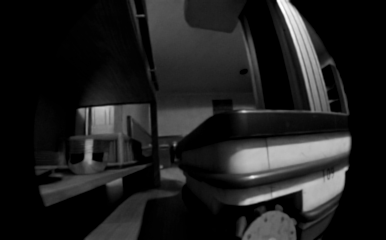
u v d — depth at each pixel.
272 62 0.445
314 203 0.201
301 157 0.203
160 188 0.967
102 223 0.444
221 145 0.192
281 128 0.183
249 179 0.162
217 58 3.999
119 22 0.412
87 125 3.212
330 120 0.215
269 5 0.411
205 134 0.207
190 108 6.132
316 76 0.357
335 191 0.219
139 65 0.655
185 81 5.160
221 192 0.194
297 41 0.361
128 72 0.698
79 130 1.223
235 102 6.456
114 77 0.722
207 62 4.156
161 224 0.431
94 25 0.398
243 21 0.575
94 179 0.255
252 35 0.524
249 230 0.168
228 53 3.803
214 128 0.185
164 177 1.488
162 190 0.902
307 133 0.214
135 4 0.448
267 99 0.485
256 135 0.173
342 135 0.242
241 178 0.164
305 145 0.208
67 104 0.945
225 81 5.406
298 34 0.365
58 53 0.462
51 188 0.152
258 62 0.511
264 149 0.188
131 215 0.515
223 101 6.362
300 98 0.361
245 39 0.572
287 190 0.190
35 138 0.696
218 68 4.509
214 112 6.247
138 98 1.023
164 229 0.398
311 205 0.199
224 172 0.188
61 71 0.580
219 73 4.812
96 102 0.995
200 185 0.294
